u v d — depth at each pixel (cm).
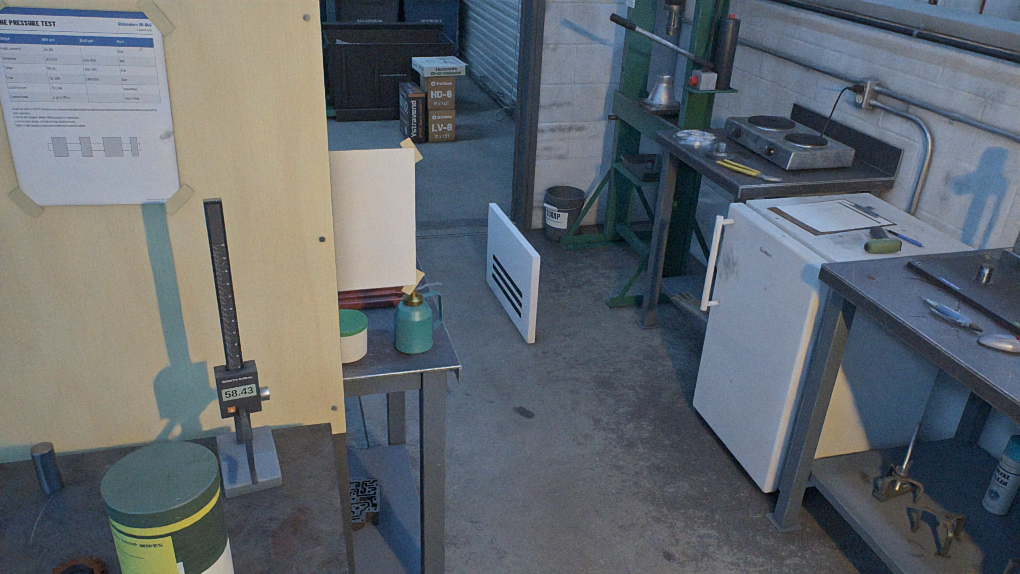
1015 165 231.8
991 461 242.9
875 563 232.7
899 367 241.3
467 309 360.1
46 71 108.1
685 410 297.4
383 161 133.2
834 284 204.2
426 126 587.3
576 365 322.0
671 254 369.3
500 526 239.3
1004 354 170.1
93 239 120.2
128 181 117.5
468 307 361.9
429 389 159.5
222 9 110.6
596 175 443.5
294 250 129.7
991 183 240.2
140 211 120.2
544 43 401.1
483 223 451.0
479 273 393.9
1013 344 170.2
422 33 671.0
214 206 105.8
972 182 246.9
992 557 206.9
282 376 139.8
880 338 233.3
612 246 431.1
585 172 440.8
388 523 208.1
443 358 158.7
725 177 269.6
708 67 318.2
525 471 262.3
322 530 112.8
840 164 280.6
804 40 319.8
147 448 94.2
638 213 462.3
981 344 173.1
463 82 768.6
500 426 283.5
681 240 367.1
